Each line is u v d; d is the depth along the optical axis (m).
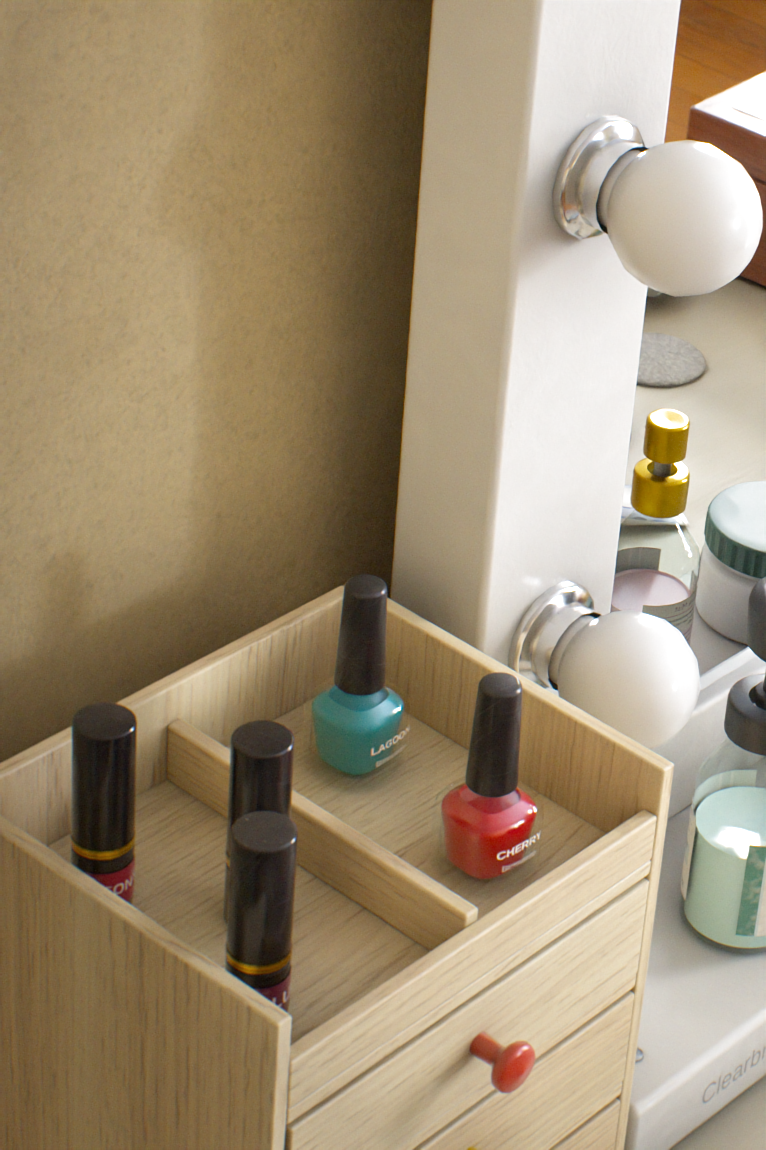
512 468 0.989
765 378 1.112
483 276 0.955
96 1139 0.905
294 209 0.985
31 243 0.896
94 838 0.891
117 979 0.868
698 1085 1.061
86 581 0.978
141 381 0.960
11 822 0.916
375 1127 0.887
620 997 0.988
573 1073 0.977
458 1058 0.912
